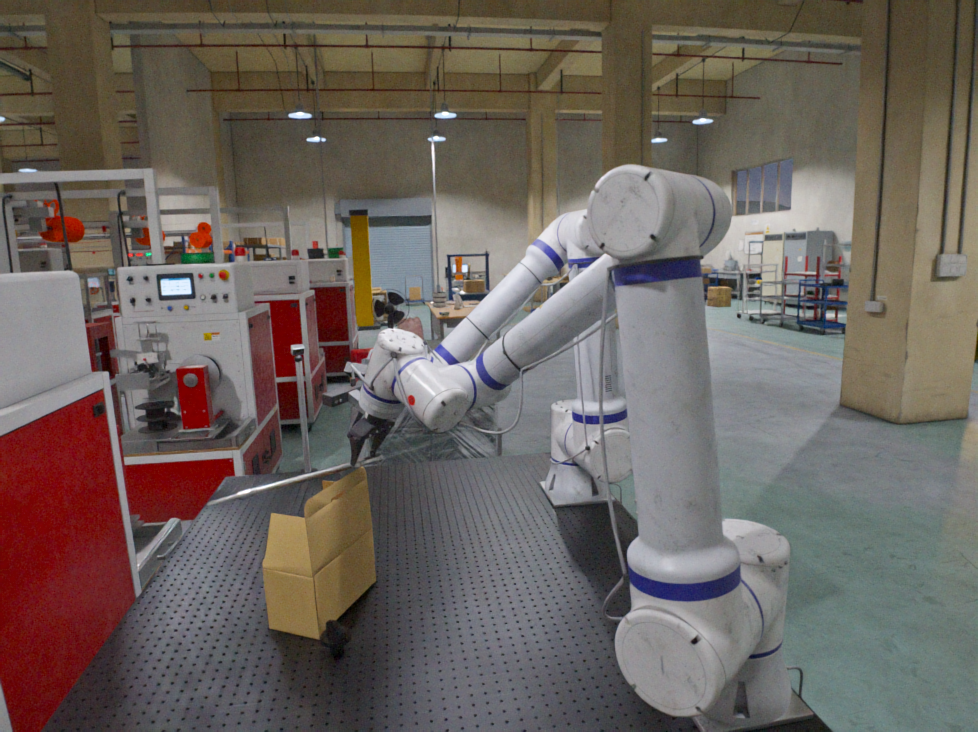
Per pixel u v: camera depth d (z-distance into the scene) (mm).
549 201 17864
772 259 15376
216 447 3172
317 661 1171
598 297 1021
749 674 966
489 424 3512
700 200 808
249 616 1325
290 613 1250
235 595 1411
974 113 4614
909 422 4995
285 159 18324
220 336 3459
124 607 1667
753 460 4264
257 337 3731
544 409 5827
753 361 7972
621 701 1045
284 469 4341
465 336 1701
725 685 795
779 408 5617
